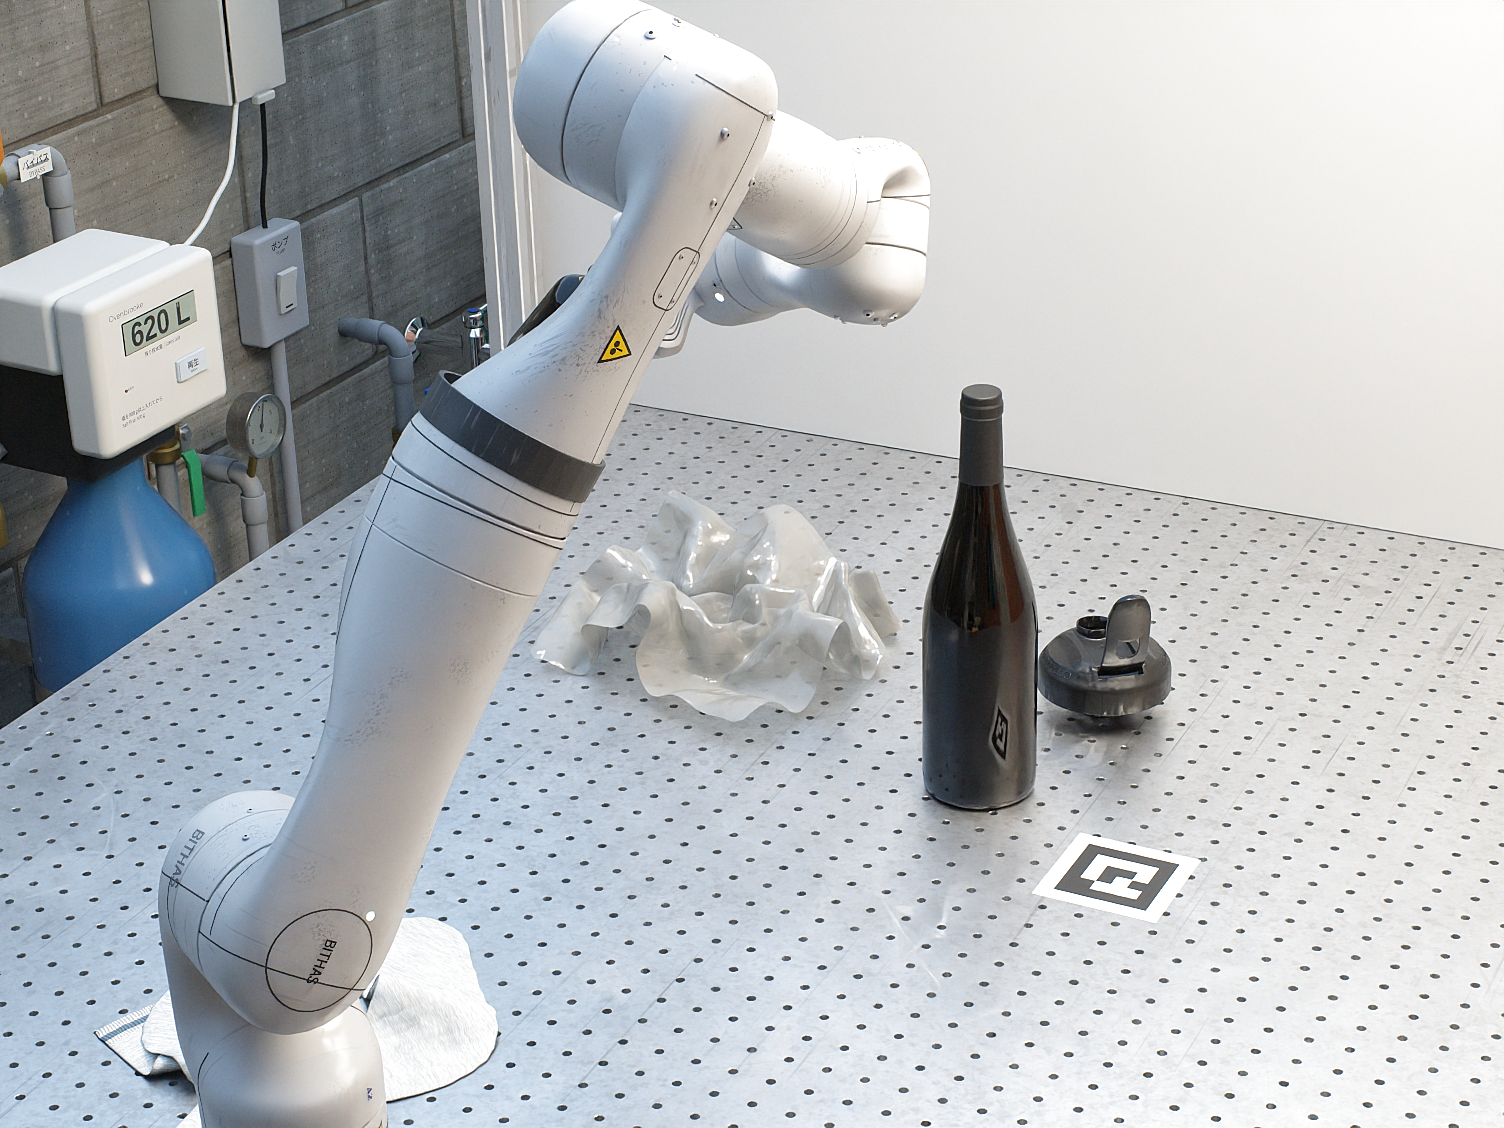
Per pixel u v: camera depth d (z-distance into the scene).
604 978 1.893
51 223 2.773
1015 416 2.587
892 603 2.376
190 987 1.461
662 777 2.127
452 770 1.411
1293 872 1.987
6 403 2.647
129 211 2.973
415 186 3.399
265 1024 1.400
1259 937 1.916
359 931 1.402
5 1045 1.845
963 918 1.946
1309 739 2.151
